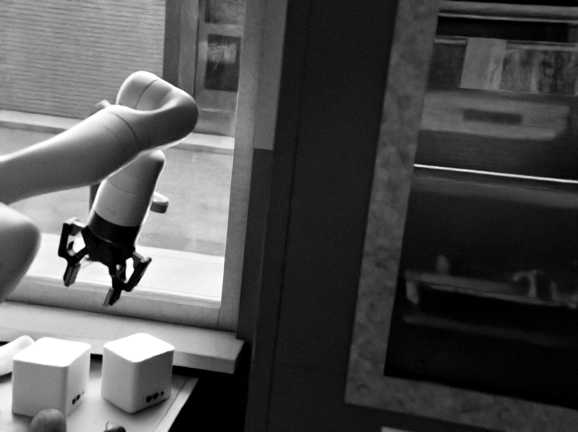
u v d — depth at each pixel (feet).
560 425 1.676
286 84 1.609
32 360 3.197
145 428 3.203
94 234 2.944
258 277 3.808
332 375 1.749
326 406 1.770
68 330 3.808
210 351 3.693
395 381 1.718
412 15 1.527
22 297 4.191
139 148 2.452
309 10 1.566
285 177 1.657
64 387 3.192
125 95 2.603
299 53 1.589
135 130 2.416
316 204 1.659
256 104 3.716
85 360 3.367
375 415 1.753
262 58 3.545
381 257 1.650
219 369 3.642
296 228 1.680
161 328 3.961
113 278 2.997
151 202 2.878
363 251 1.660
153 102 2.578
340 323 1.716
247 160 3.791
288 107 1.620
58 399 3.192
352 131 1.608
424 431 1.741
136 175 2.711
